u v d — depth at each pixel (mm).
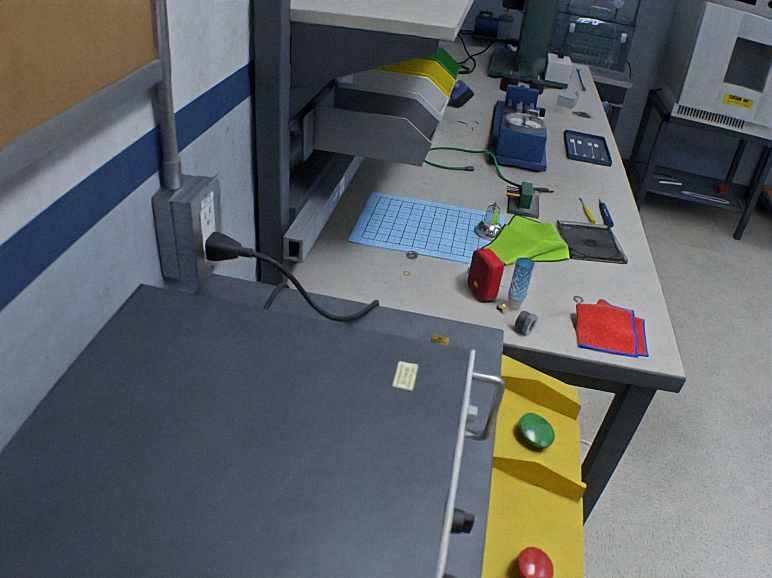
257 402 467
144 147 600
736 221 3380
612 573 1550
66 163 480
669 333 1031
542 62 2361
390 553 373
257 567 357
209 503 390
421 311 1023
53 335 507
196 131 709
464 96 1842
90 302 558
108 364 483
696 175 3425
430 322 779
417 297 1053
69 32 425
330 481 414
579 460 714
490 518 602
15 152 393
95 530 362
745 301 2691
